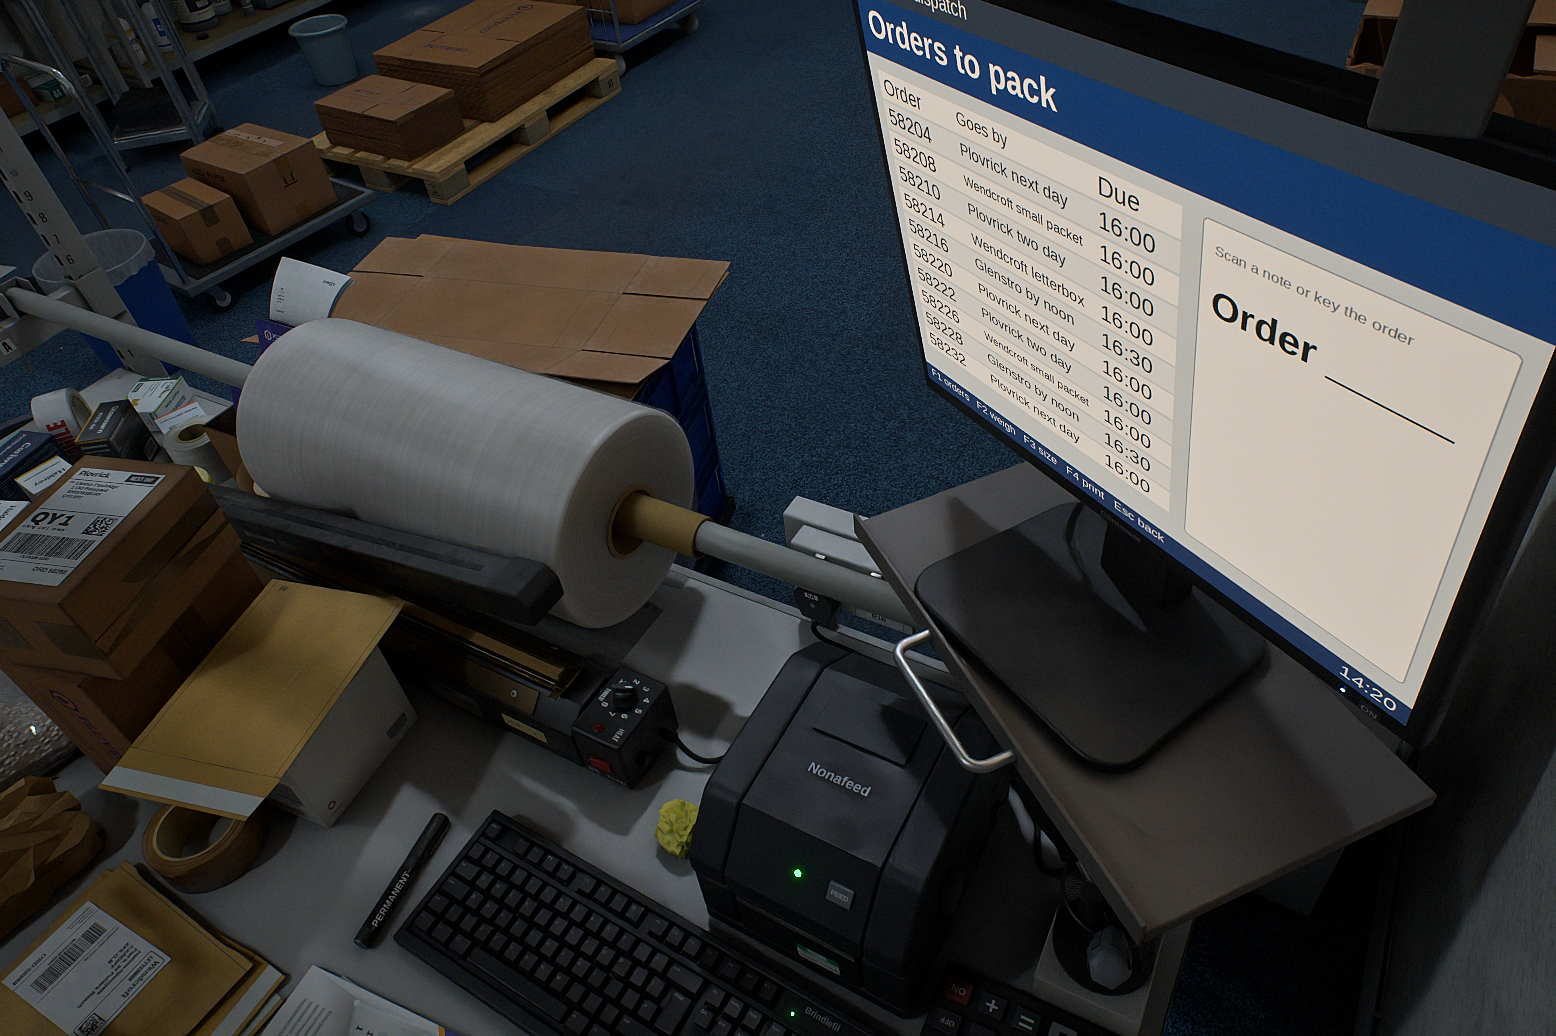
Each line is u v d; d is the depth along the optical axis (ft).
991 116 1.948
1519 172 1.184
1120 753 2.290
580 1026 2.998
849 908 2.759
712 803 2.949
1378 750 2.289
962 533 2.892
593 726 3.503
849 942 2.788
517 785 3.688
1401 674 1.867
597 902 3.261
